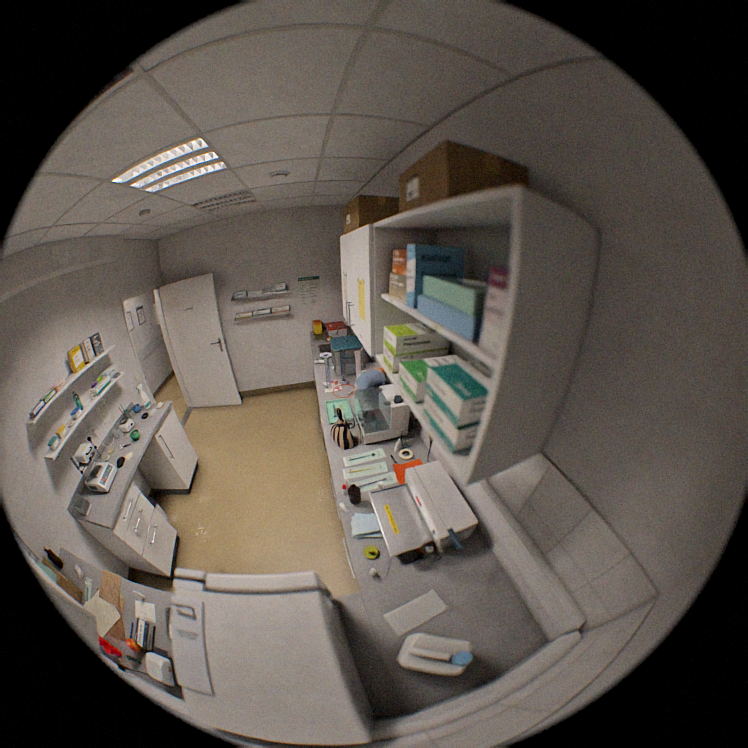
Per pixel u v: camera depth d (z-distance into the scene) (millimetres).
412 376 849
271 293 2950
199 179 990
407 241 1002
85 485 793
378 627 579
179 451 1914
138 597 391
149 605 390
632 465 311
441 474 1085
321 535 1756
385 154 1151
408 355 1023
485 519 913
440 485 1029
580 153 259
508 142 449
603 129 148
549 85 172
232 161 911
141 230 1468
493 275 419
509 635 449
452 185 419
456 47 175
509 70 210
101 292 1238
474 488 922
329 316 3492
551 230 294
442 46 183
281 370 3656
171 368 4313
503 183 425
